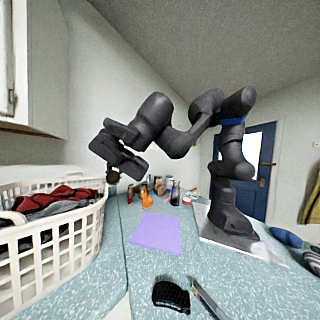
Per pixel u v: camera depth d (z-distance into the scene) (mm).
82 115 521
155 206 541
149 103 174
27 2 241
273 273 237
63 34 414
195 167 1729
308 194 844
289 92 950
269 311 174
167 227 367
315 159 819
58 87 388
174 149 207
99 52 556
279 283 217
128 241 303
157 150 972
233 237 330
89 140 552
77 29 482
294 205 906
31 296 173
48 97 330
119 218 421
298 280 225
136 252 269
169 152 218
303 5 476
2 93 216
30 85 257
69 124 487
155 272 224
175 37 628
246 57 720
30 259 233
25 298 170
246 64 770
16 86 237
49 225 166
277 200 999
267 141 1083
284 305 183
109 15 548
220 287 204
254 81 921
